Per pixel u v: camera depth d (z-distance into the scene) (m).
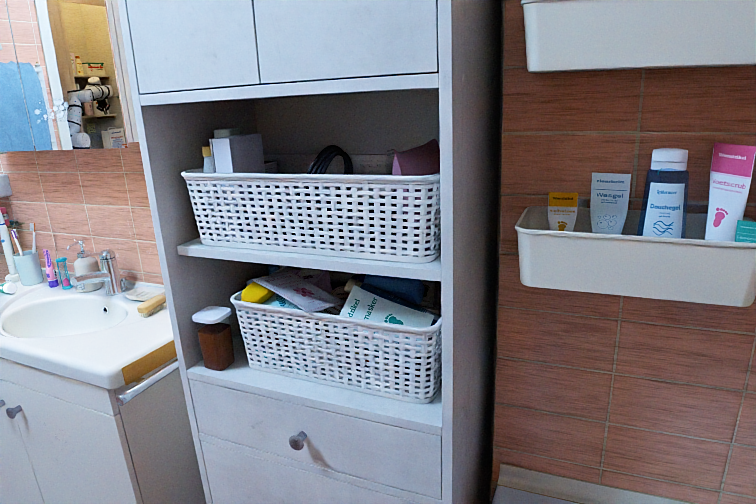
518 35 0.782
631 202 0.788
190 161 0.994
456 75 0.668
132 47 0.844
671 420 0.858
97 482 1.211
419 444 0.844
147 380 1.099
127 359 1.088
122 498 1.185
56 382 1.151
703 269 0.637
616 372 0.875
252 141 0.954
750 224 0.620
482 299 0.948
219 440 1.049
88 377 1.073
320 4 0.692
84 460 1.205
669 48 0.585
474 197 0.819
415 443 0.846
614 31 0.601
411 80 0.673
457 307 0.770
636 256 0.665
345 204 0.816
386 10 0.659
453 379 0.784
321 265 0.854
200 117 1.009
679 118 0.727
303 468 0.972
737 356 0.786
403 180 0.757
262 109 1.159
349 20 0.682
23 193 1.676
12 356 1.184
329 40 0.702
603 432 0.915
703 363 0.810
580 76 0.764
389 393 0.894
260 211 0.887
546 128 0.806
